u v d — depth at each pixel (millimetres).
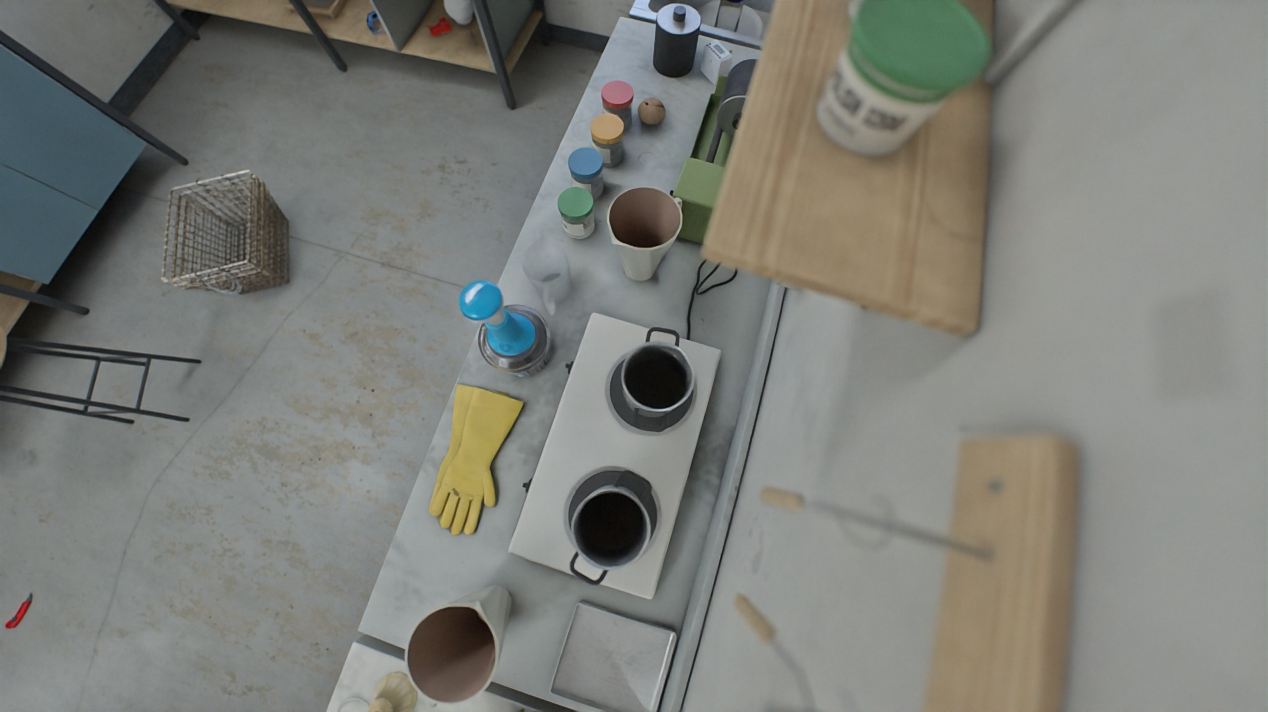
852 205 298
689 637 659
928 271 286
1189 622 134
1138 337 178
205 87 2114
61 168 1549
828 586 366
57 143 1515
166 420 1665
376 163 1998
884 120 274
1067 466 185
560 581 739
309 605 1506
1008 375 245
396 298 1821
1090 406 191
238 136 2032
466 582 734
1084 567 172
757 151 308
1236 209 153
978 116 324
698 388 768
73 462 1612
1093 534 173
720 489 771
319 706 1422
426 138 2039
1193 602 134
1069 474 184
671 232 757
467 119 2072
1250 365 138
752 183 301
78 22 1768
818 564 395
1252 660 117
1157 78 198
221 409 1682
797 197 299
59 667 1422
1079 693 159
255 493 1602
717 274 894
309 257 1865
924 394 320
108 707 1395
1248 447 132
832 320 548
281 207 1929
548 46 2208
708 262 901
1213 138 167
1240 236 150
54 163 1525
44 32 1679
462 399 814
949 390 293
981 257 290
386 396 1712
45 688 1403
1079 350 205
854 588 329
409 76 2141
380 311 1804
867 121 281
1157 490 155
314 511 1591
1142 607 148
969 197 303
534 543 697
